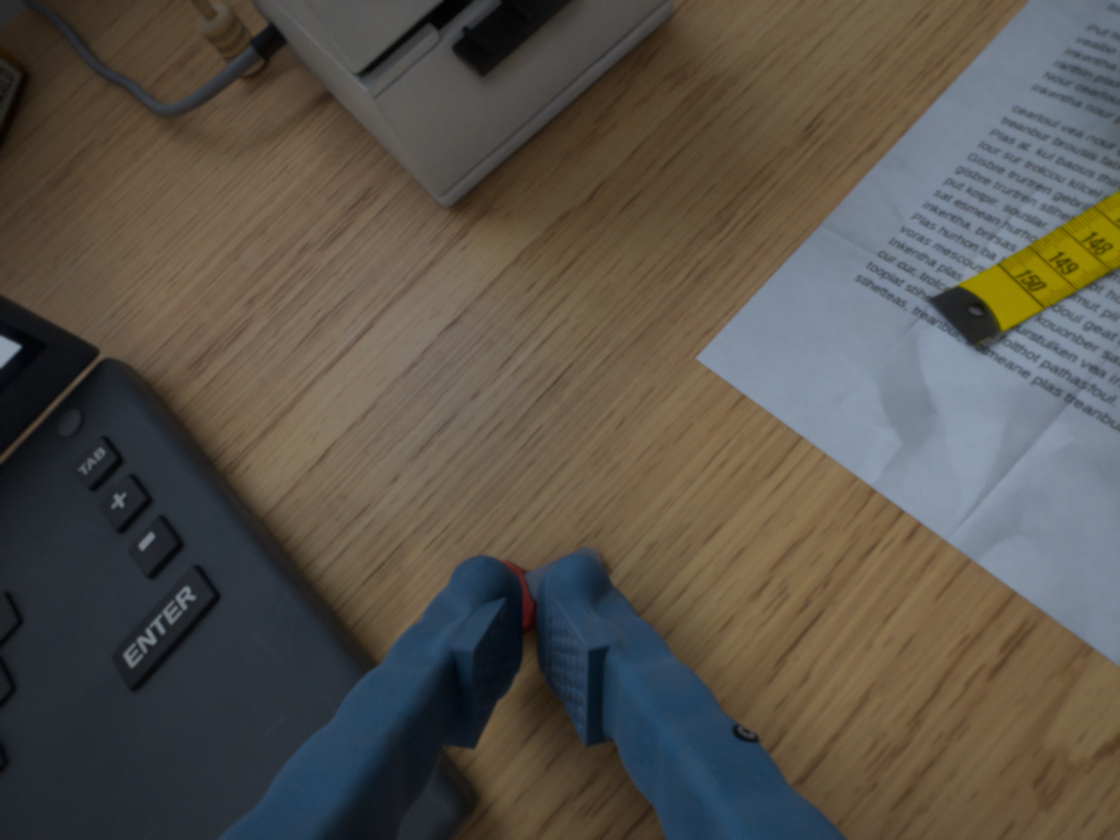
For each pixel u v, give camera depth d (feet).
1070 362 0.570
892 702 0.521
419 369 0.761
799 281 0.666
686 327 0.684
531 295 0.753
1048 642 0.507
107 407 0.803
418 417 0.738
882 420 0.596
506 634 0.520
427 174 0.752
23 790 0.650
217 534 0.692
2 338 0.759
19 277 1.035
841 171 0.697
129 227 1.002
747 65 0.780
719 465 0.624
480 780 0.587
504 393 0.718
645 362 0.683
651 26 0.810
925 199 0.659
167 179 1.017
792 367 0.637
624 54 0.815
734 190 0.726
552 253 0.765
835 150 0.708
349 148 0.926
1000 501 0.548
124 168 1.058
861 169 0.691
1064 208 0.617
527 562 0.644
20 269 1.041
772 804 0.312
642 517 0.628
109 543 0.728
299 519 0.736
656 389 0.670
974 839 0.479
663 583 0.601
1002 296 0.602
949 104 0.688
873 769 0.510
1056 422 0.557
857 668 0.536
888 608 0.544
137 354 0.901
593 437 0.671
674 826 0.353
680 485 0.628
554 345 0.721
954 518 0.553
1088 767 0.476
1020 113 0.662
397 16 0.602
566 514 0.650
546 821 0.561
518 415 0.704
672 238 0.727
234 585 0.664
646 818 0.541
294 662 0.617
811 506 0.589
